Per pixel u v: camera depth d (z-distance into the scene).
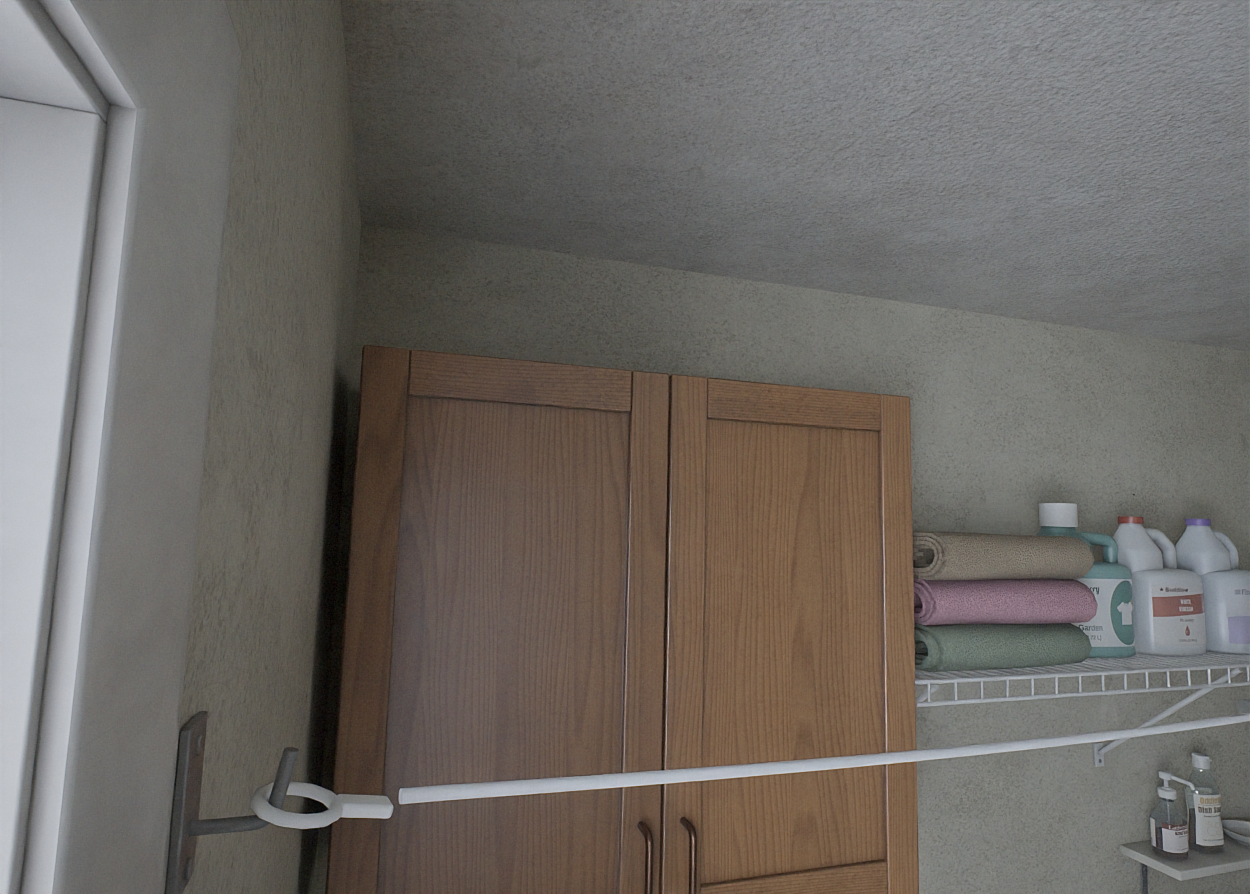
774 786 0.969
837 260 1.293
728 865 0.937
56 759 0.159
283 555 0.525
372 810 0.305
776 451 1.020
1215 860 1.489
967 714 1.468
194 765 0.280
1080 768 1.545
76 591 0.163
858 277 1.378
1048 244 1.193
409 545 0.854
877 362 1.484
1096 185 0.986
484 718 0.861
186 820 0.273
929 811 1.417
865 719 1.022
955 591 1.150
